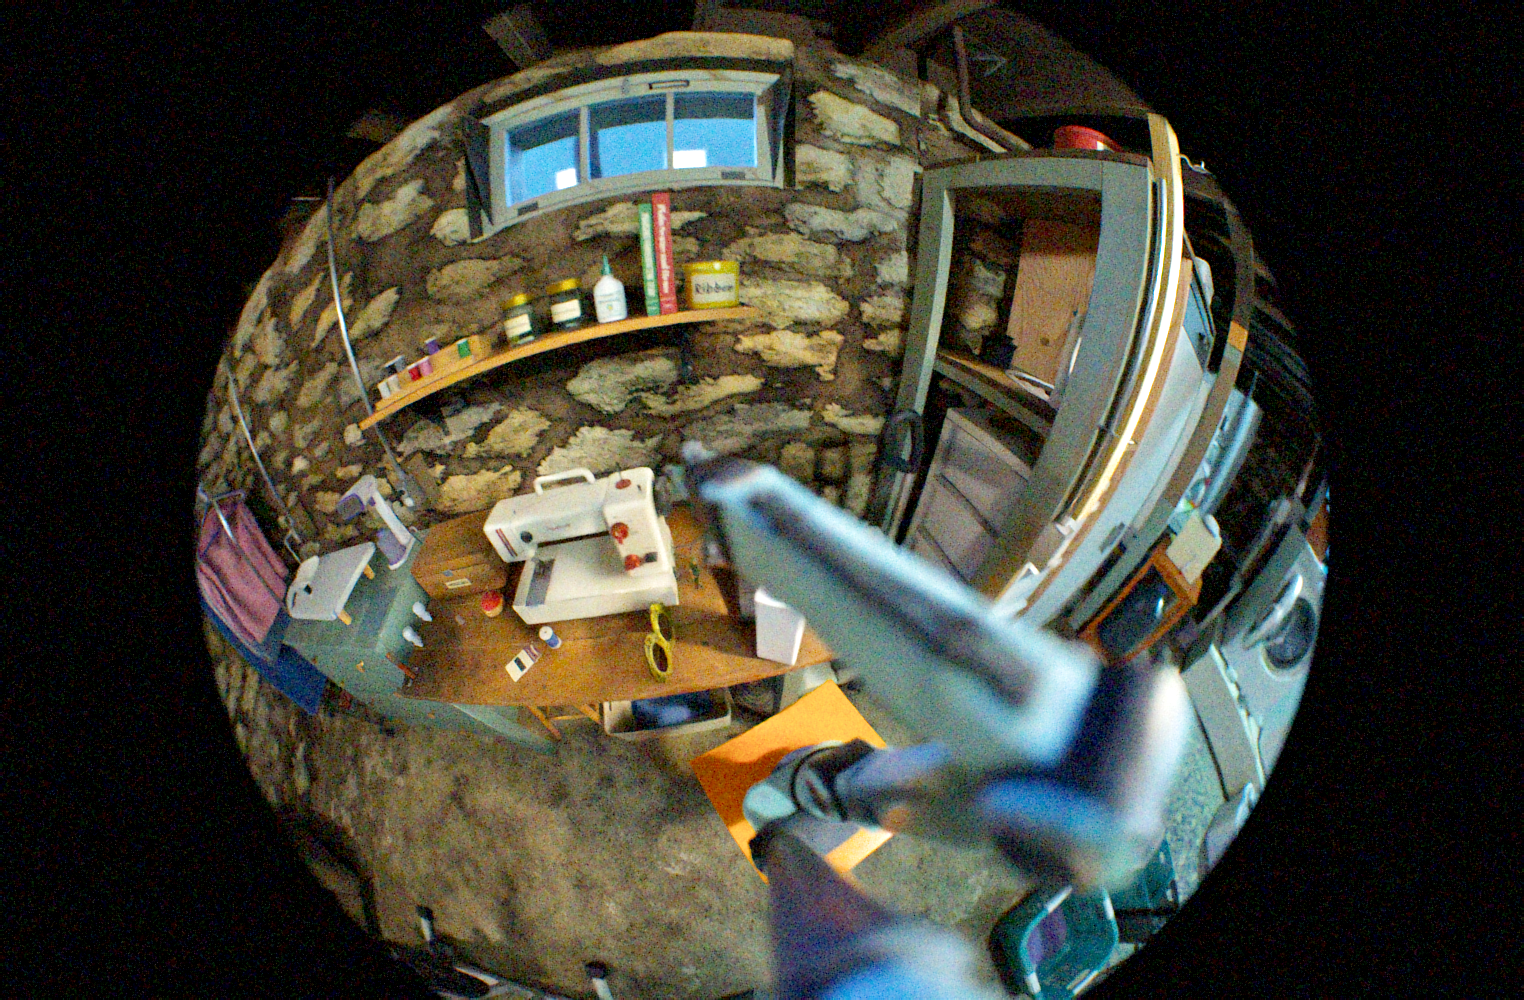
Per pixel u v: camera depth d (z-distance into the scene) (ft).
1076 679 0.198
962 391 3.189
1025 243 1.745
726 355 2.515
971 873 1.836
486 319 1.679
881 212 1.837
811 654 1.940
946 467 2.763
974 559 2.550
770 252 1.977
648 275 1.436
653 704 3.756
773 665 1.890
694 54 0.644
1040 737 0.172
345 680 1.516
